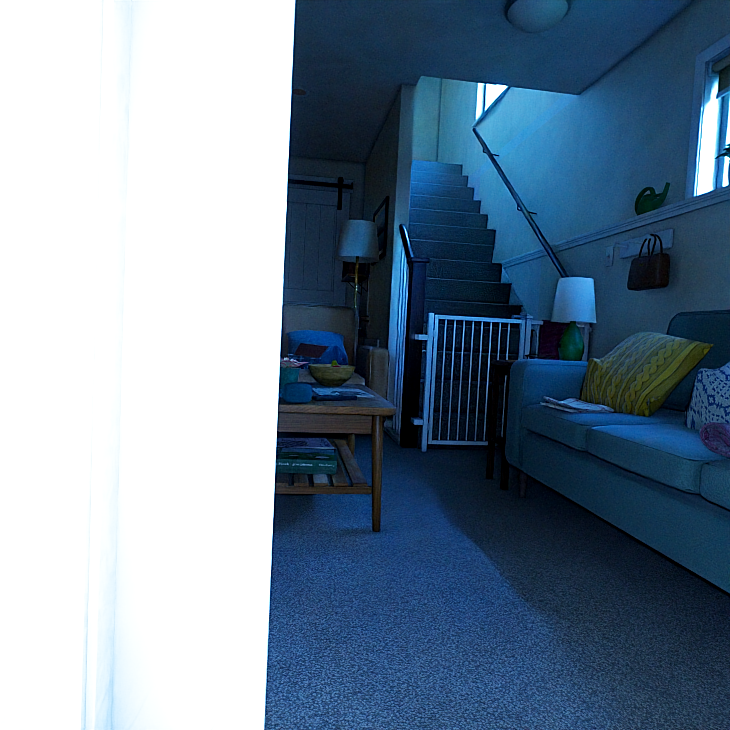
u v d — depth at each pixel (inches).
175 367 14.13
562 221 153.76
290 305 145.44
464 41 124.07
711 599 57.08
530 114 177.90
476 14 113.65
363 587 55.83
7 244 11.29
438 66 135.96
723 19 98.27
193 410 14.26
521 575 60.66
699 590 59.11
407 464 111.72
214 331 14.22
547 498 91.91
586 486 68.50
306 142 194.52
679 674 43.47
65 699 12.18
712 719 38.31
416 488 94.02
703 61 102.14
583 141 144.36
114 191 12.52
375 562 62.19
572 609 53.38
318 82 147.83
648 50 119.05
